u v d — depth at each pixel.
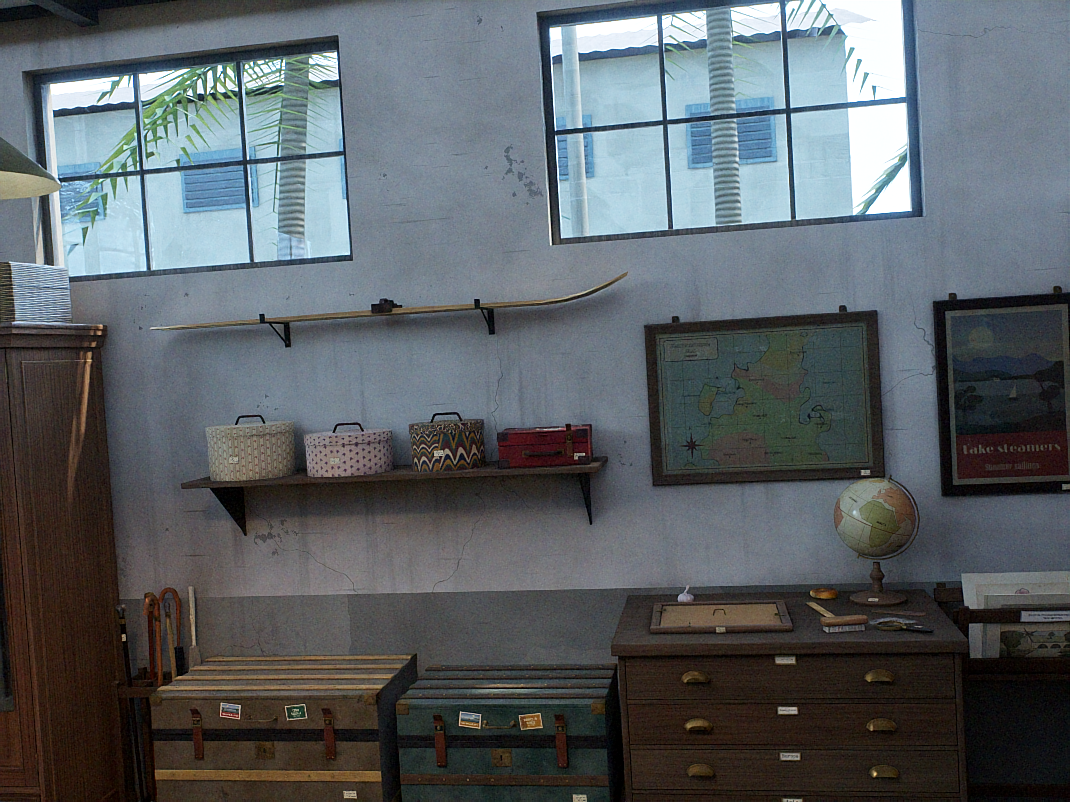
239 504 4.364
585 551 4.183
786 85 4.047
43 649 3.989
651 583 4.146
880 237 3.942
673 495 4.115
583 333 4.144
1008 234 3.867
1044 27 3.814
